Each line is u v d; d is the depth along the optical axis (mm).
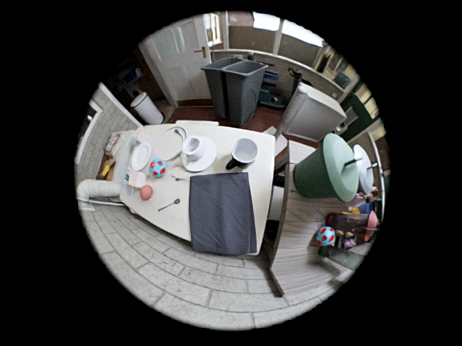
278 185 1076
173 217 335
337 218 229
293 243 273
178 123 479
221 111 1217
